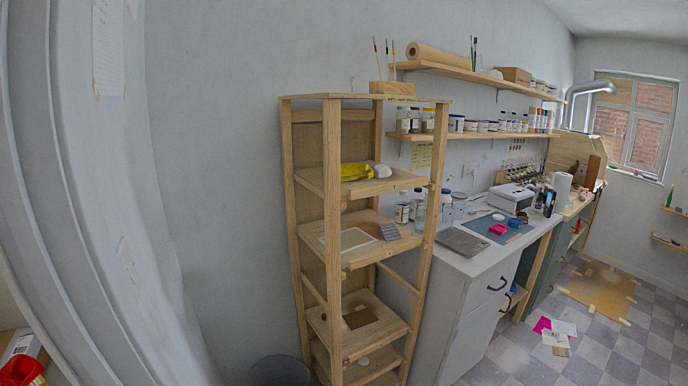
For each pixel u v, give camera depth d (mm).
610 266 2280
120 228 333
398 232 986
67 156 179
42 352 479
